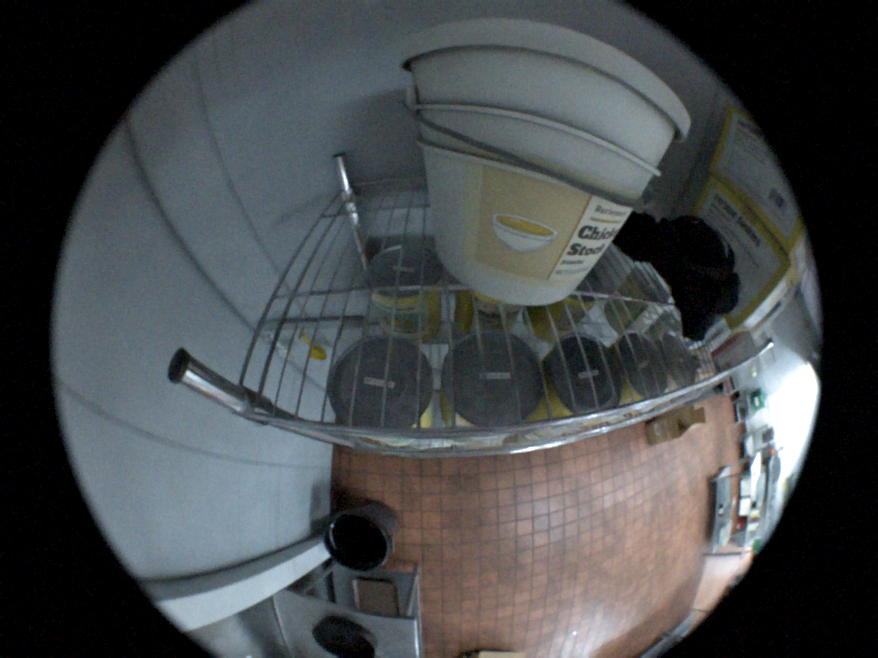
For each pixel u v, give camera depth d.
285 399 1.068
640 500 1.269
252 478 0.669
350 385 0.307
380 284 0.406
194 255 0.424
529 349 0.334
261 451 0.786
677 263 0.181
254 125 0.198
